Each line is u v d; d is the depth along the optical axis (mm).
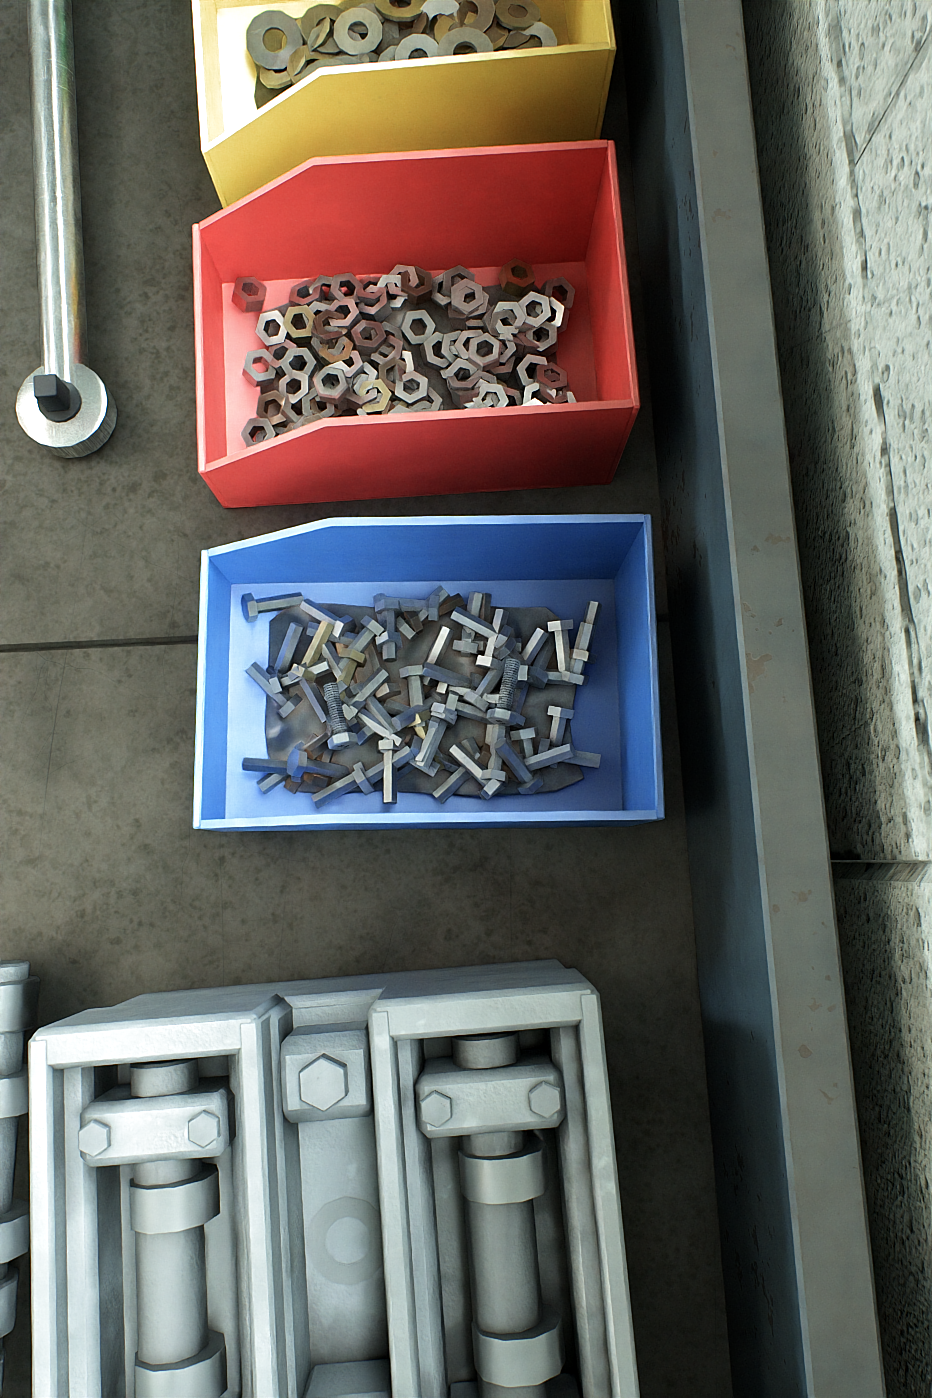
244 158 417
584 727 410
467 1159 300
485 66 381
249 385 434
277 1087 311
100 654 419
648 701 345
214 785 387
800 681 314
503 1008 299
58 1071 302
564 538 366
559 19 463
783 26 390
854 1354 283
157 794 409
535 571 407
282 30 446
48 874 404
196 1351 295
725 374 331
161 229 450
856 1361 283
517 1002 300
